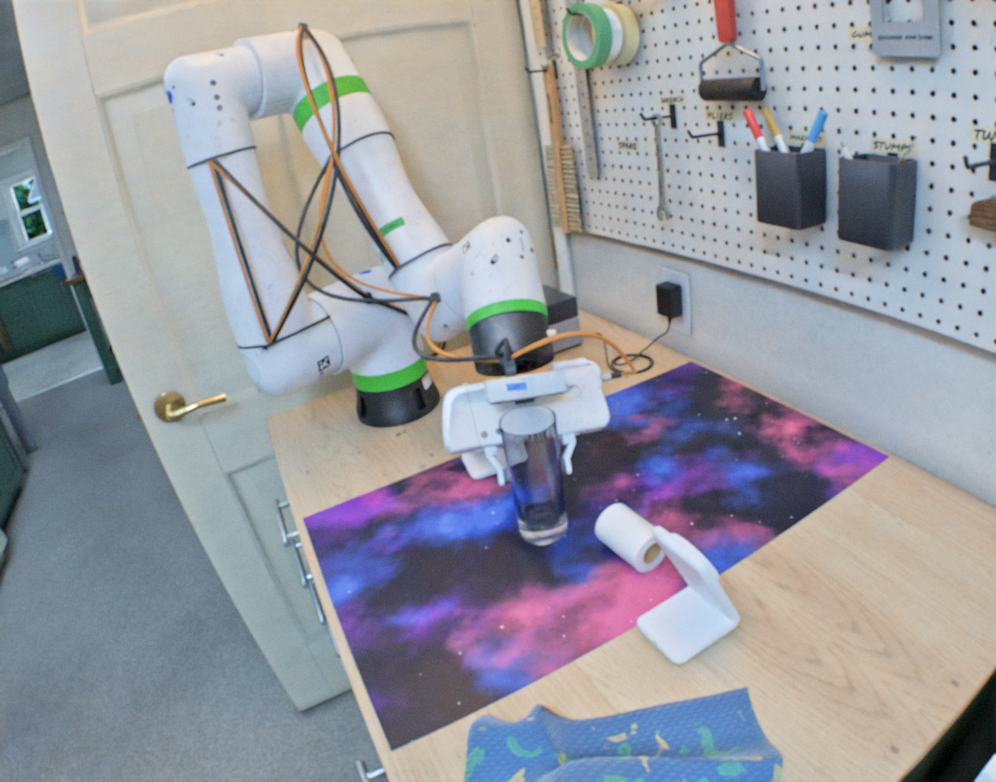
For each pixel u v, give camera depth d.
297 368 0.866
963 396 0.610
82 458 3.201
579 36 0.969
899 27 0.485
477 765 0.465
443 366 1.225
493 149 1.247
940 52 0.458
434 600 0.659
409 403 1.030
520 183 1.305
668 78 0.844
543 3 1.021
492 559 0.704
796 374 0.864
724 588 0.601
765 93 0.682
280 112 0.812
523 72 1.211
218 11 0.892
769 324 0.882
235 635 1.825
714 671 0.514
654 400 0.968
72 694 1.619
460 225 1.277
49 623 1.938
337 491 0.884
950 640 0.468
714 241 0.898
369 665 0.587
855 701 0.447
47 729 1.485
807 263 0.753
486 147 1.247
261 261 0.800
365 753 1.398
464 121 1.195
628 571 0.650
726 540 0.662
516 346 0.703
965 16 0.423
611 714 0.497
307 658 1.473
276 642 1.411
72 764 1.372
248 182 0.769
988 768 0.284
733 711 0.472
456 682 0.554
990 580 0.512
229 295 0.812
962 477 0.639
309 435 1.056
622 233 1.108
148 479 2.845
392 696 0.548
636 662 0.542
